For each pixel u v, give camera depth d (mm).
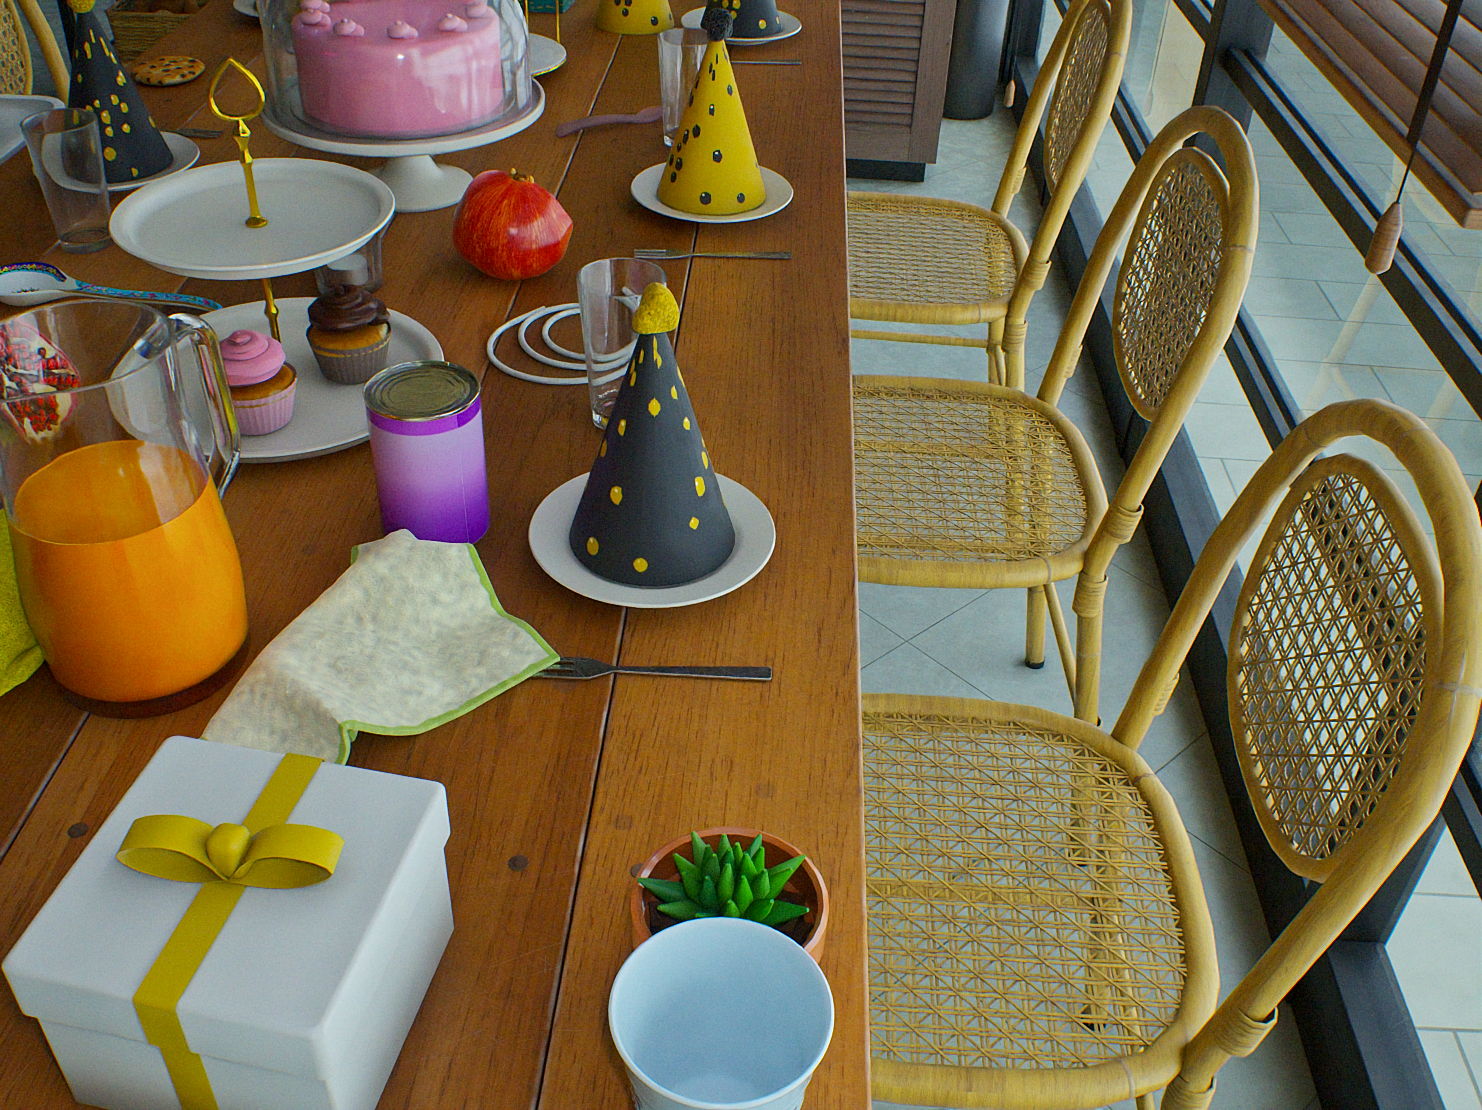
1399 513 898
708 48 1328
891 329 2846
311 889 582
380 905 576
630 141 1566
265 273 945
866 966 684
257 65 1734
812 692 842
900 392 1741
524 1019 651
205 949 553
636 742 802
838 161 1542
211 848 571
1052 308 2956
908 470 1600
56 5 4466
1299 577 1036
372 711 792
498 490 1000
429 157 1415
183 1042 545
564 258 1313
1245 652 1118
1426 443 875
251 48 1788
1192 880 1118
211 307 1192
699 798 769
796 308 1249
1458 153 1112
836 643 880
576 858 731
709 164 1362
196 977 544
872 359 2741
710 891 612
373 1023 592
